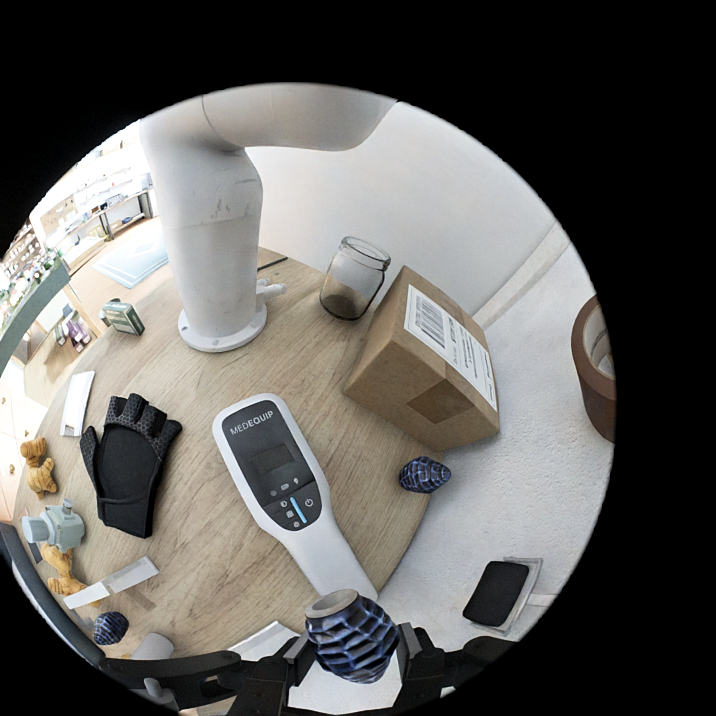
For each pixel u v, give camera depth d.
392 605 0.134
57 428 0.152
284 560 0.165
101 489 0.141
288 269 0.316
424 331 0.150
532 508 0.065
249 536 0.169
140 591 0.114
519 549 0.054
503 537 0.080
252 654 0.101
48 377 0.720
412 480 0.181
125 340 0.218
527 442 0.105
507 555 0.063
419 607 0.104
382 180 0.185
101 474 0.147
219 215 0.092
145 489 0.147
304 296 0.292
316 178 0.240
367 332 0.272
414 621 0.092
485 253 0.180
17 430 0.254
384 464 0.217
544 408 0.090
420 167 0.112
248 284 0.181
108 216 1.414
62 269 0.344
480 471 0.162
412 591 0.130
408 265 0.333
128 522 0.130
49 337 0.813
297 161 0.206
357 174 0.196
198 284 0.149
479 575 0.076
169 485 0.172
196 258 0.122
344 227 0.336
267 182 0.283
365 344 0.240
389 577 0.167
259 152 0.194
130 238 1.769
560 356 0.068
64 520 0.091
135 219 1.927
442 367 0.139
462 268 0.248
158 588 0.124
